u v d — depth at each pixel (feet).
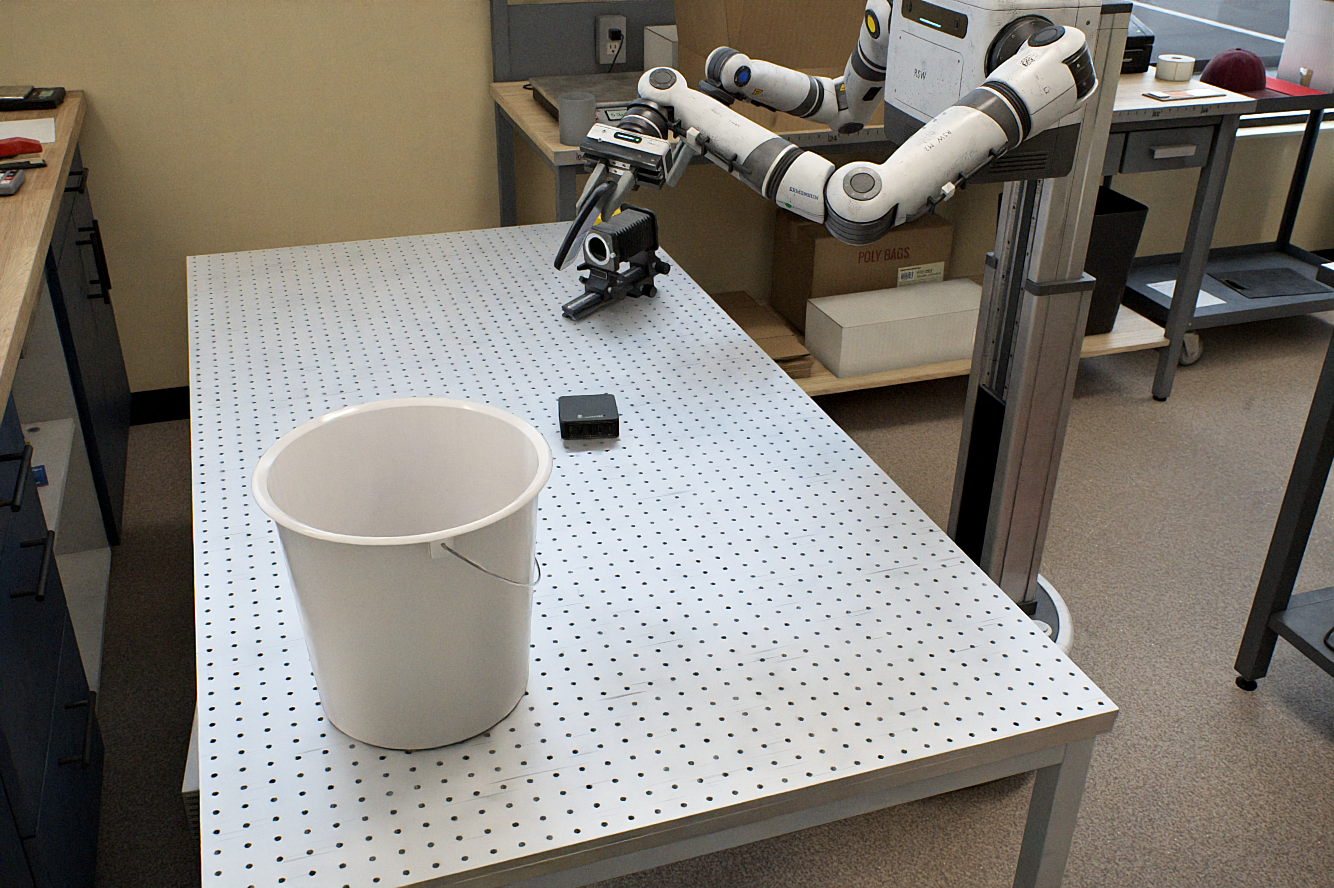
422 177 11.218
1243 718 8.105
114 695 8.103
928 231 11.696
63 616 6.573
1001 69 5.299
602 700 4.214
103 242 10.578
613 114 9.383
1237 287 13.536
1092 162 6.316
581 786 3.857
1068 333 6.721
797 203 5.230
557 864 3.673
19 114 9.266
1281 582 7.910
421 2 10.534
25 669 5.535
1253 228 14.743
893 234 11.584
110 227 10.541
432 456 4.328
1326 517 10.340
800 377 11.011
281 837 3.652
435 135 11.084
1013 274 6.792
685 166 7.110
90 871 6.292
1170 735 7.949
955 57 5.761
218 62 10.230
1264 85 12.133
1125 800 7.436
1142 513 10.343
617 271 7.803
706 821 3.802
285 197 10.903
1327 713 8.164
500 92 10.454
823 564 4.961
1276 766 7.716
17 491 5.304
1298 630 7.862
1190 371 12.840
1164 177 13.965
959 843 7.113
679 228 12.287
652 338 6.896
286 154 10.740
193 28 10.055
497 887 3.680
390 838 3.656
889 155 12.685
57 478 7.758
